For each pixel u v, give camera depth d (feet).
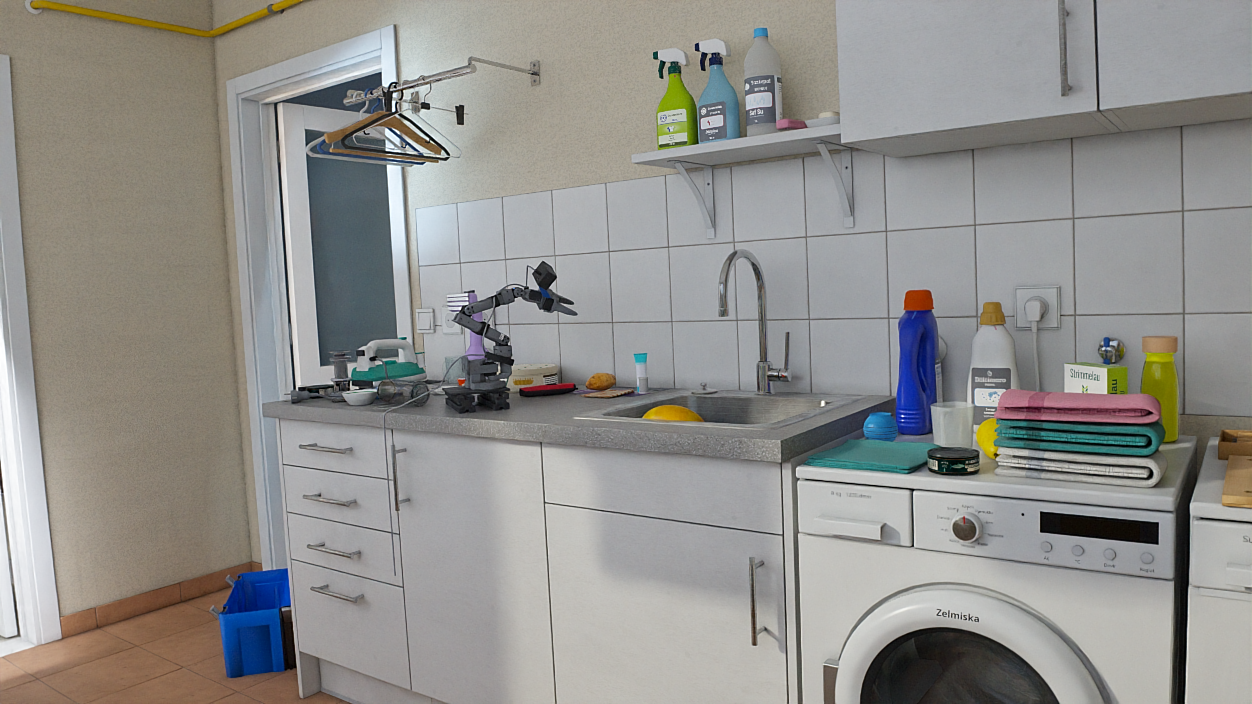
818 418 5.980
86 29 10.693
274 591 10.658
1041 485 4.504
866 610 5.100
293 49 10.997
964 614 4.615
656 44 7.889
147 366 11.366
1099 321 6.000
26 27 10.142
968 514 4.652
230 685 9.048
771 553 5.482
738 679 5.699
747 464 5.529
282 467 8.528
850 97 5.781
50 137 10.388
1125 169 5.825
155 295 11.446
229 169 12.059
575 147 8.520
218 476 12.159
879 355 6.941
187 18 11.736
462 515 7.086
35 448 10.245
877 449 5.490
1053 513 4.439
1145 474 4.310
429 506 7.311
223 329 12.216
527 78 8.798
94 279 10.825
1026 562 4.569
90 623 10.735
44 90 10.322
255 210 11.958
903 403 6.067
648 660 6.115
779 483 5.410
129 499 11.177
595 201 8.435
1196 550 4.018
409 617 7.593
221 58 11.969
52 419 10.436
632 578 6.135
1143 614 4.247
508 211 9.095
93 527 10.815
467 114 8.833
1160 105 4.819
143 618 11.101
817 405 6.849
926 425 6.057
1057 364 6.183
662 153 7.092
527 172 8.901
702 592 5.806
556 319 8.843
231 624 9.187
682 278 7.942
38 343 10.309
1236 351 5.538
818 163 7.099
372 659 7.958
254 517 12.428
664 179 7.965
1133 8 4.783
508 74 8.940
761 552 5.523
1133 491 4.277
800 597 5.346
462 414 7.009
